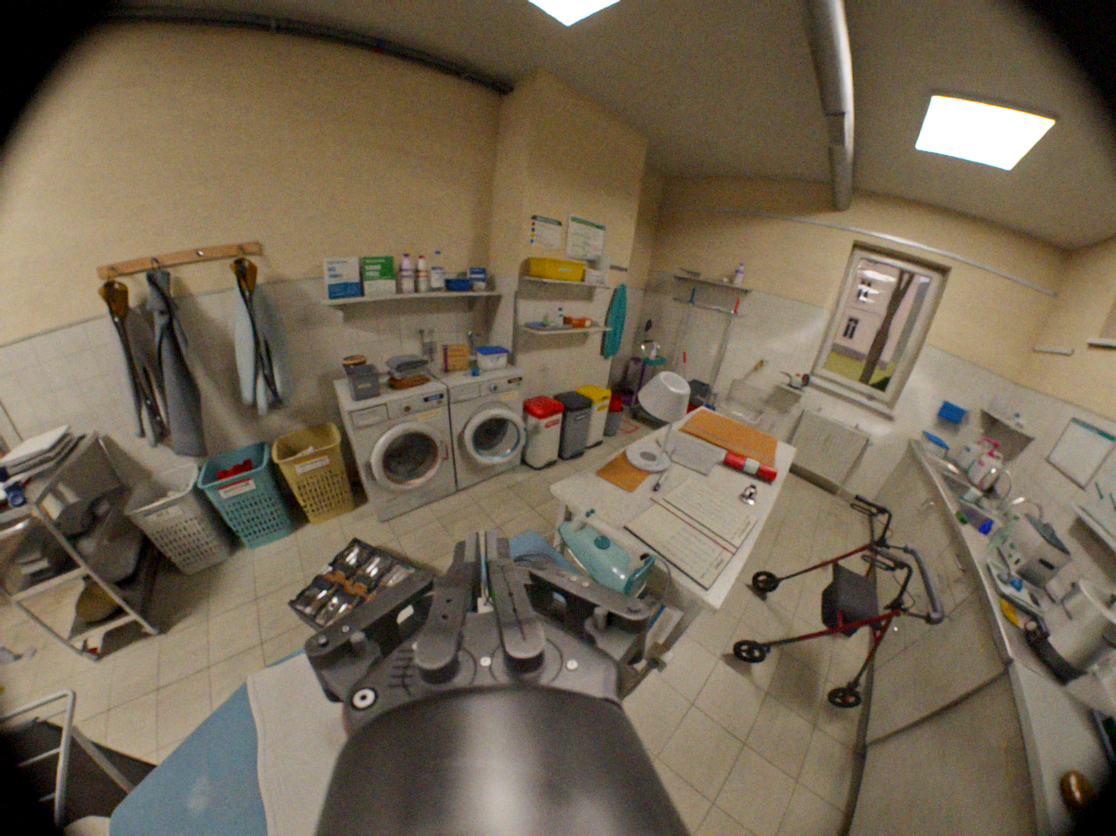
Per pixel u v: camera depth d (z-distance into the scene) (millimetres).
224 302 1103
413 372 1702
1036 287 975
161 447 1066
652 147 2252
